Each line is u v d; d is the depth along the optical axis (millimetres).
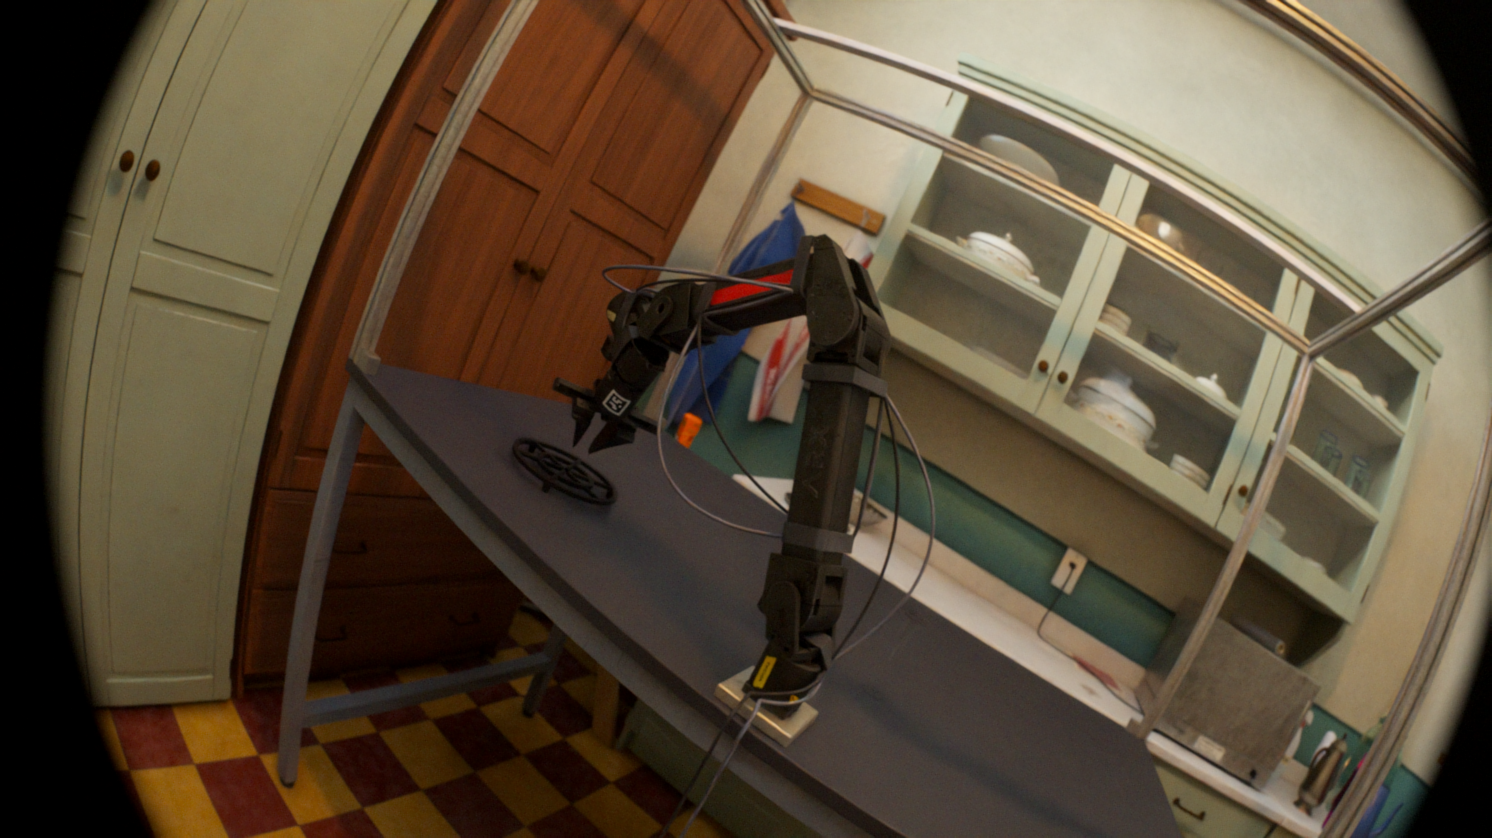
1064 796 815
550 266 1533
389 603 1478
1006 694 1162
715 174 2582
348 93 890
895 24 2365
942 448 2172
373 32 866
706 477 1575
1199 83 1906
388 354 1225
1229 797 1256
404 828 1163
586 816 1585
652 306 860
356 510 1287
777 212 2466
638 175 1643
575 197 1493
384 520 1375
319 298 1019
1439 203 1445
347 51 841
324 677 1410
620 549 905
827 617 683
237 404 928
